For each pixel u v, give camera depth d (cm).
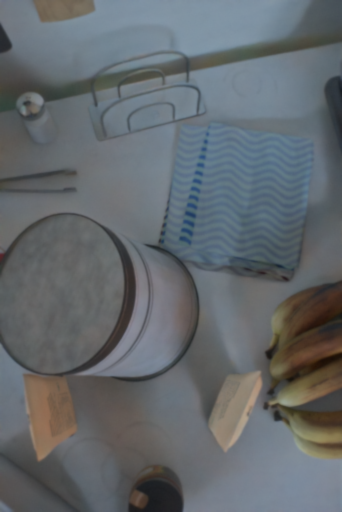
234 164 68.8
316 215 68.2
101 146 70.3
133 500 53.1
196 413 63.2
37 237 51.2
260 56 78.7
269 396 63.6
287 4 67.5
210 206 67.6
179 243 66.8
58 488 61.4
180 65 76.3
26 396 48.5
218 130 69.8
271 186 68.1
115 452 62.3
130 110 70.9
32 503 53.9
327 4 69.3
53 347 47.8
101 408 63.3
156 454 62.2
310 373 58.2
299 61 72.9
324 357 58.7
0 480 54.2
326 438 57.8
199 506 61.0
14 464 61.4
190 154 69.5
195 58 75.4
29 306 50.0
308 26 73.5
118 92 69.2
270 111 71.3
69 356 46.8
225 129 69.8
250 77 72.3
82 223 49.2
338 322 57.8
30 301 50.1
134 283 47.0
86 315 47.0
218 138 69.5
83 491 61.4
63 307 48.3
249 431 62.7
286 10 68.7
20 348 49.3
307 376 57.9
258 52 77.5
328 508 60.9
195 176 68.6
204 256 66.6
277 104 71.5
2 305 51.3
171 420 63.0
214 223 67.1
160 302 51.3
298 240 66.0
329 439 57.7
